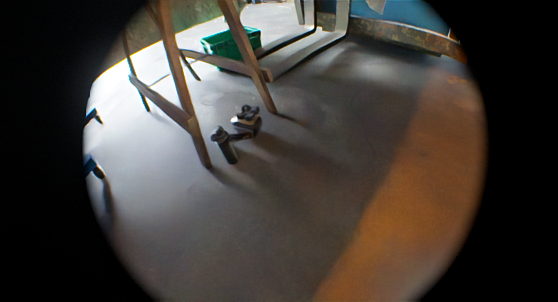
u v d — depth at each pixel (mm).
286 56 1270
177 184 620
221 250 462
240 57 1239
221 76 1162
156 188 616
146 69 1510
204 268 433
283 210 523
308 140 700
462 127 663
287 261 432
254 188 582
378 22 991
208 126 821
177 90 471
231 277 416
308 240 461
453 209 458
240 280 410
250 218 516
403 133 675
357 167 596
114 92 1289
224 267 433
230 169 643
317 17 1231
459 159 566
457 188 498
